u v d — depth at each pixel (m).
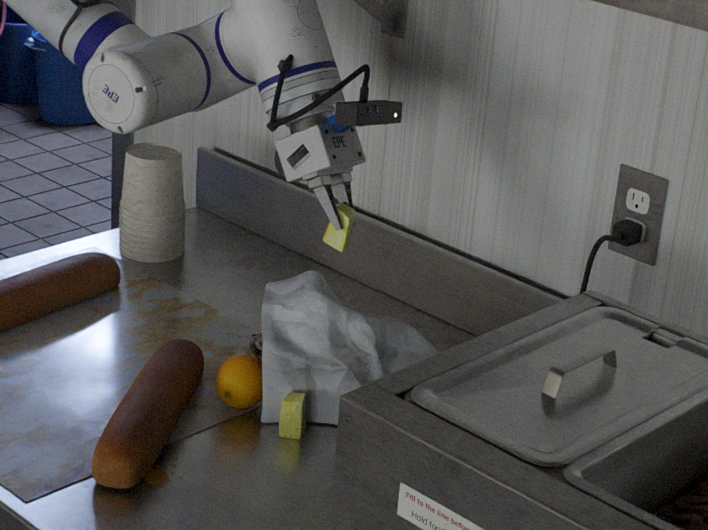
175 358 1.817
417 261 2.105
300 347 1.828
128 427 1.659
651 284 1.872
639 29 1.795
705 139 1.767
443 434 1.333
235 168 2.334
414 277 2.117
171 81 1.763
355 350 1.826
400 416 1.357
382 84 2.111
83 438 1.734
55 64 5.392
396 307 2.128
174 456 1.715
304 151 1.784
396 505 1.367
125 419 1.673
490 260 2.051
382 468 1.369
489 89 1.980
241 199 2.342
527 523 1.257
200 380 1.865
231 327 2.027
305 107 1.745
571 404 1.405
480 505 1.291
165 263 2.210
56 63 5.389
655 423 1.381
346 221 1.810
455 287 2.065
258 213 2.321
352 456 1.394
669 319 1.866
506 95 1.962
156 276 2.166
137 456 1.635
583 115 1.883
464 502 1.304
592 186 1.900
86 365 1.898
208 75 1.820
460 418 1.357
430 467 1.324
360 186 2.195
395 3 2.054
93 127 5.506
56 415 1.777
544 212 1.965
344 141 1.819
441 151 2.066
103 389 1.844
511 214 2.005
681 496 1.420
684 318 1.850
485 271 2.020
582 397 1.420
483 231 2.047
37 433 1.736
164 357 1.815
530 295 1.974
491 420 1.366
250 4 1.792
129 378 1.874
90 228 4.632
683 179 1.802
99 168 5.119
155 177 2.164
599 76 1.852
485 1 1.949
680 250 1.830
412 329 1.889
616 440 1.347
